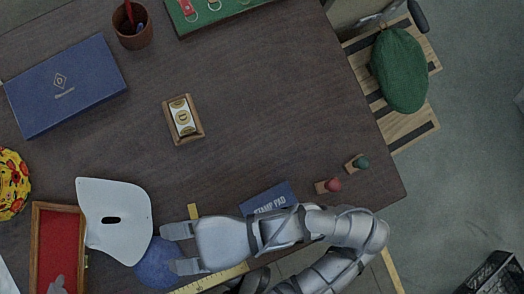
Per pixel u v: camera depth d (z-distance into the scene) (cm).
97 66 92.5
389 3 152.9
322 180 99.3
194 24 99.1
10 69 95.1
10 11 186.7
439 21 204.5
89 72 92.2
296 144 99.4
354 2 132.9
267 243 71.8
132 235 90.3
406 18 155.7
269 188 98.1
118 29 95.8
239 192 97.5
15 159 87.8
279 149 99.0
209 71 99.0
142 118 96.9
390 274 192.0
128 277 93.8
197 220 75.2
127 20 97.7
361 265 81.1
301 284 78.3
